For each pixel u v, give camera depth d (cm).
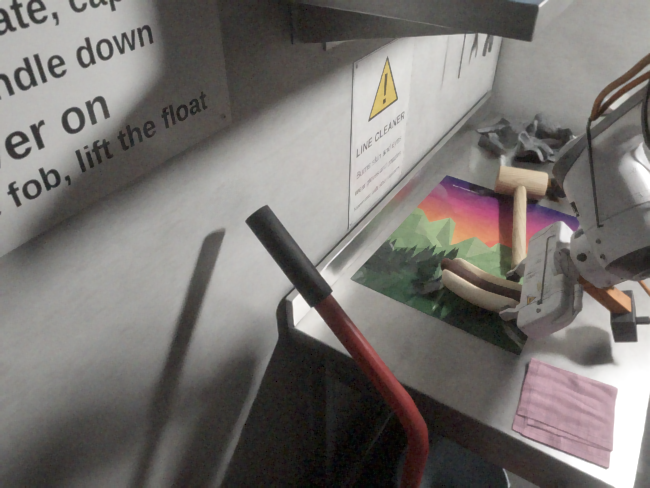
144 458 59.6
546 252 75.5
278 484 103.7
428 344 75.9
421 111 99.1
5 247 35.4
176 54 42.6
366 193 89.2
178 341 57.6
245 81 51.9
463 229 98.0
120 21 37.0
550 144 121.9
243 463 84.9
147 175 45.1
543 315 66.1
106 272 44.8
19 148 33.8
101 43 36.3
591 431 63.7
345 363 75.8
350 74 70.0
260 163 59.2
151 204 46.7
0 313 37.1
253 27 50.0
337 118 71.2
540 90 134.0
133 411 54.8
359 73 71.7
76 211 39.6
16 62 31.6
